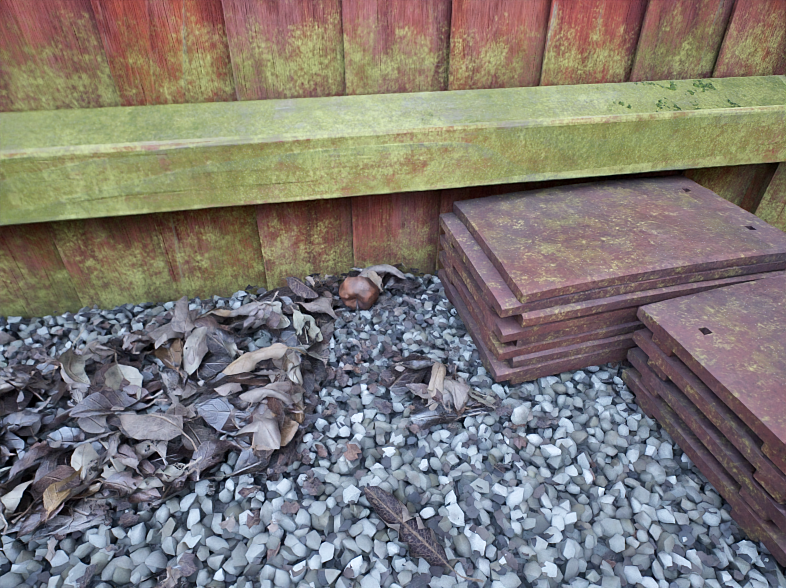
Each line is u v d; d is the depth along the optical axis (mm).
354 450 377
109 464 362
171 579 304
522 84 497
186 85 436
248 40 423
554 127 466
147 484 346
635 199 497
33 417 391
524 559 326
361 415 409
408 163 458
